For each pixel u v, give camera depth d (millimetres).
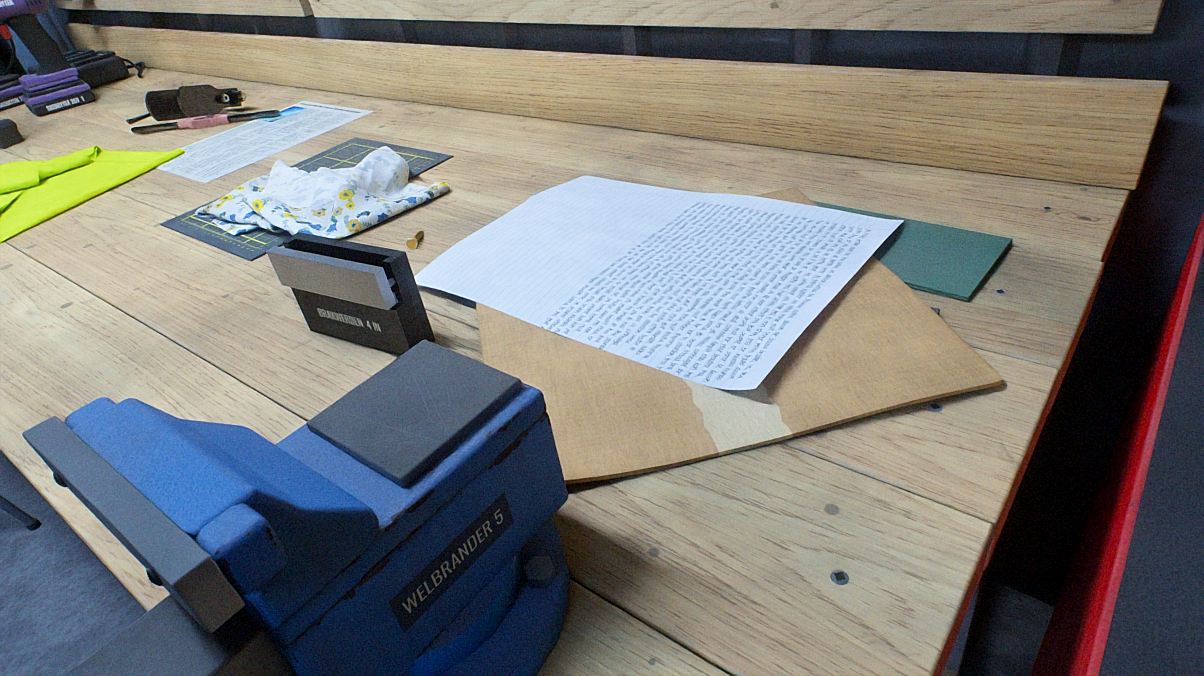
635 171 829
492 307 607
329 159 1011
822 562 375
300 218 803
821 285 562
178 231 872
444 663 332
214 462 245
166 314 705
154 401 584
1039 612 981
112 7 1706
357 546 271
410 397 343
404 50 1138
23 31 1441
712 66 819
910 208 666
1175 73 603
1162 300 699
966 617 967
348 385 564
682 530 404
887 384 465
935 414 449
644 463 444
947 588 353
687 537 400
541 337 572
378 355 593
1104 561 413
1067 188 654
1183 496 377
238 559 217
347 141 1067
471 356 573
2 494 1939
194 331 669
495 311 603
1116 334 741
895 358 484
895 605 350
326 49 1267
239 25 1475
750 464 437
